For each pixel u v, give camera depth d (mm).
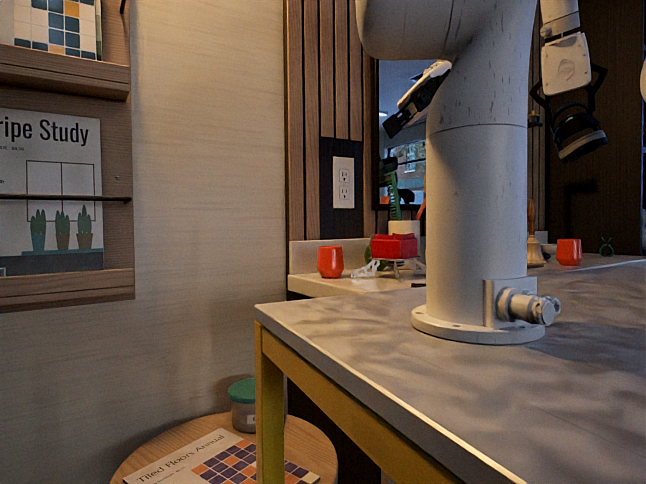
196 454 749
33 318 762
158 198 880
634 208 1422
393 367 288
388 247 912
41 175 738
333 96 1103
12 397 747
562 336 359
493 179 348
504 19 344
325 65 1080
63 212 751
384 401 248
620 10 1445
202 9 925
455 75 363
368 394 266
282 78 1039
